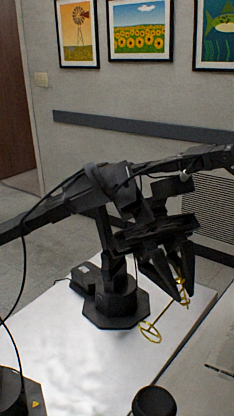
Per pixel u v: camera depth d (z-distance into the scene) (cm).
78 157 303.1
